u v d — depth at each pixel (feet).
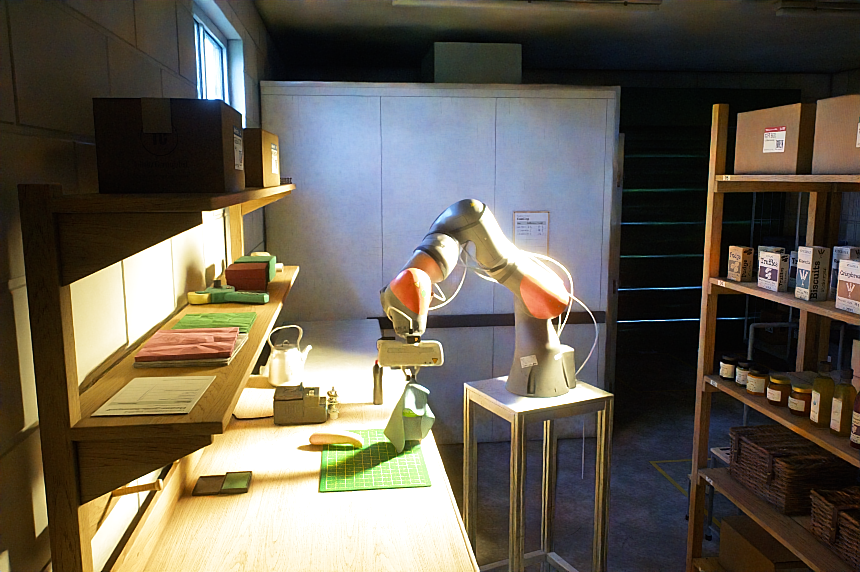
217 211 8.900
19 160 3.470
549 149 14.394
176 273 6.659
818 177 7.036
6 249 3.319
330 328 13.368
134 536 4.818
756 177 8.090
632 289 22.488
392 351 7.102
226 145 4.246
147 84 5.801
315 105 13.708
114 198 3.313
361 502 5.958
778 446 8.696
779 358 22.098
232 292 6.832
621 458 14.323
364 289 14.376
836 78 22.223
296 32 15.853
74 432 3.454
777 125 7.867
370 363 10.870
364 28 15.438
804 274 7.490
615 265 15.321
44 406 3.418
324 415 7.828
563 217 14.647
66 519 3.515
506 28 15.470
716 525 11.576
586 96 14.321
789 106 7.643
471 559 5.072
